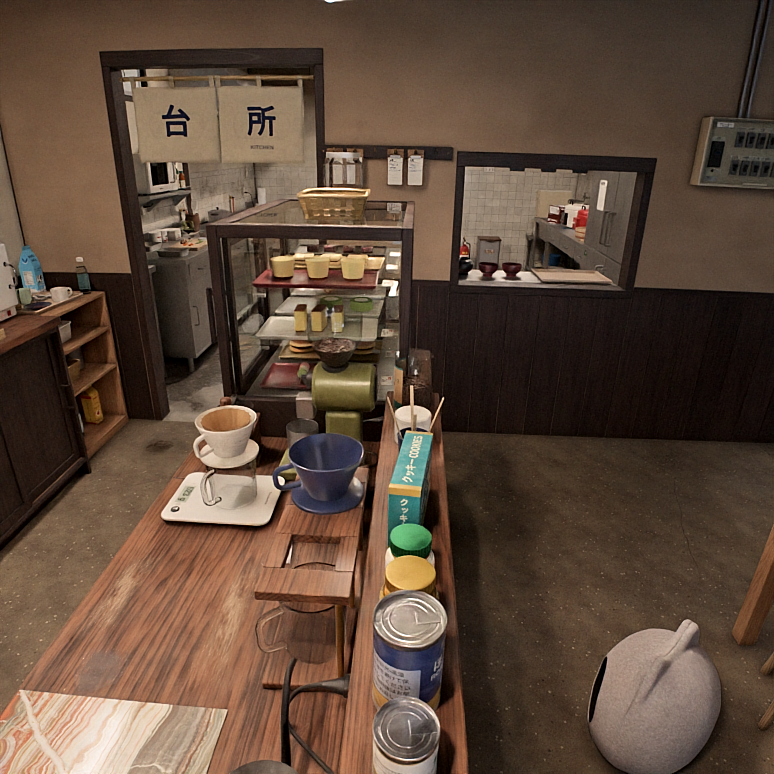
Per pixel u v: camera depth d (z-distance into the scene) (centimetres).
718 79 249.5
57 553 225.4
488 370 314.1
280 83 682.9
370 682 59.5
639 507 263.2
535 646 187.5
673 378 310.1
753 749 152.4
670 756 135.6
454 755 52.1
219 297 126.6
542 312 298.9
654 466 298.3
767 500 269.0
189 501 111.5
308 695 73.9
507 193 721.6
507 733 158.2
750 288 287.6
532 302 297.0
